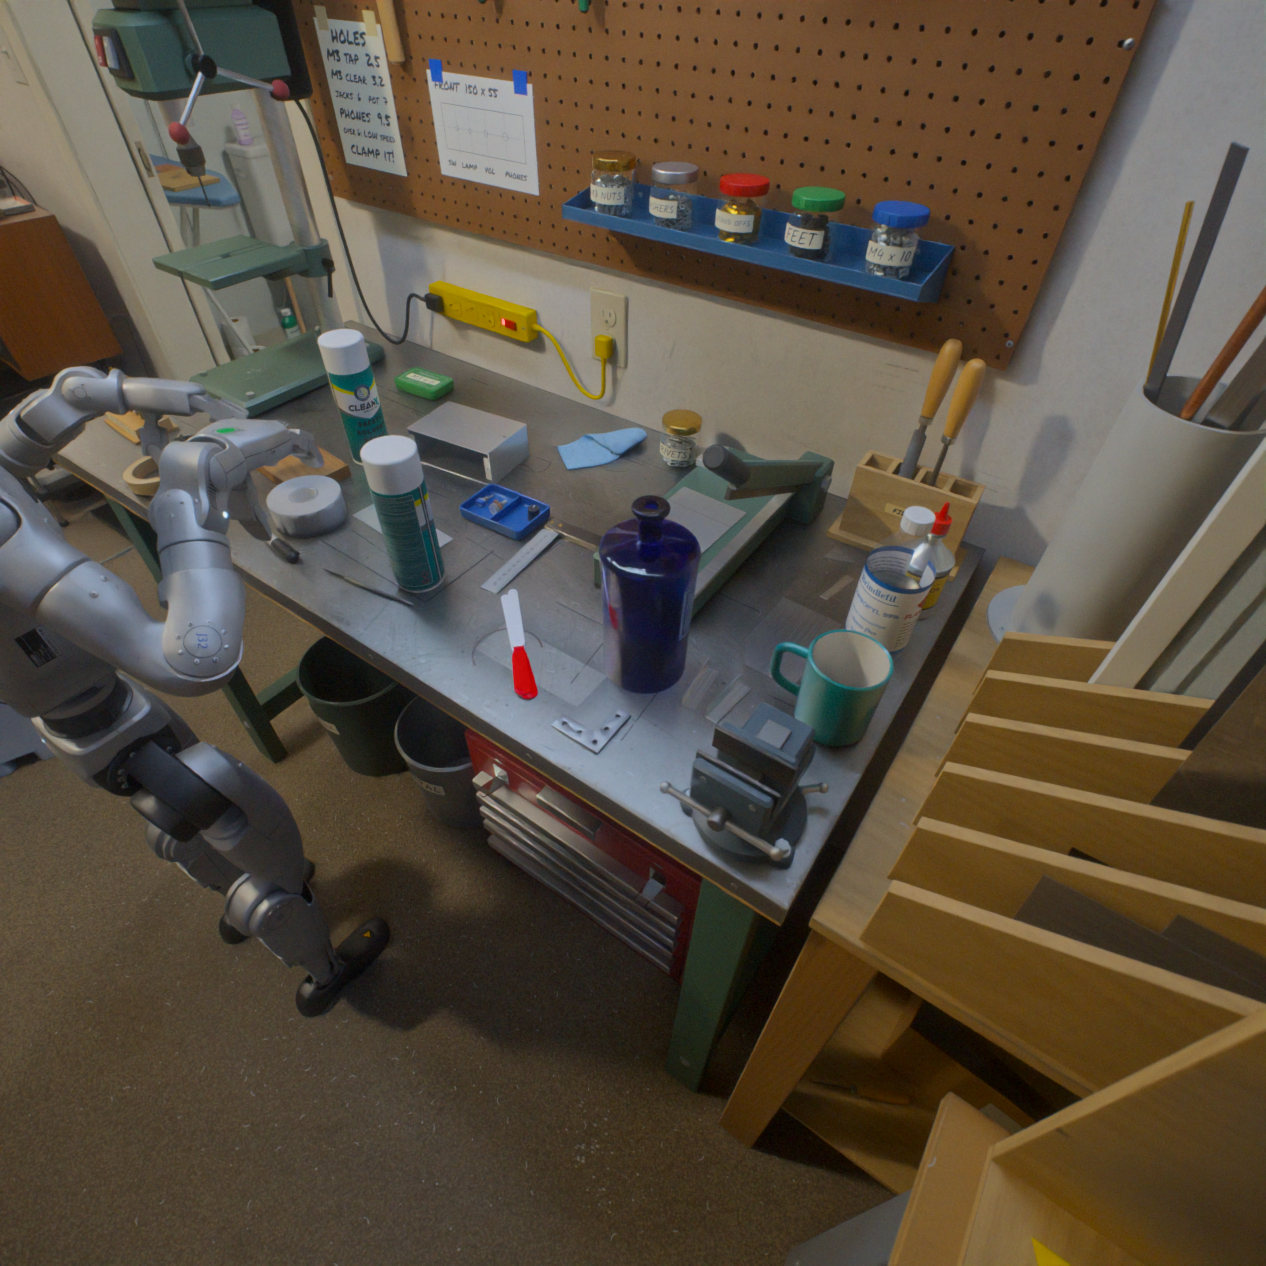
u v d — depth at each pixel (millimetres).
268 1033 1304
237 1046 1288
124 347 2272
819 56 748
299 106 1122
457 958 1405
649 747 727
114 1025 1309
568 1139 1198
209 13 950
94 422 1172
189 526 653
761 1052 891
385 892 1498
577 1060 1282
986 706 703
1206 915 455
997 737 634
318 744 1763
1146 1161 412
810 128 791
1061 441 851
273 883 1088
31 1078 1247
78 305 1934
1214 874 511
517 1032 1313
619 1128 1211
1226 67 607
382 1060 1277
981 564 1002
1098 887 494
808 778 704
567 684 785
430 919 1459
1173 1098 366
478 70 982
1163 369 630
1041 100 669
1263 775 497
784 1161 1182
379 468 760
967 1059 1090
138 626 610
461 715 777
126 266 1941
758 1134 1110
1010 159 707
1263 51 590
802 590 904
